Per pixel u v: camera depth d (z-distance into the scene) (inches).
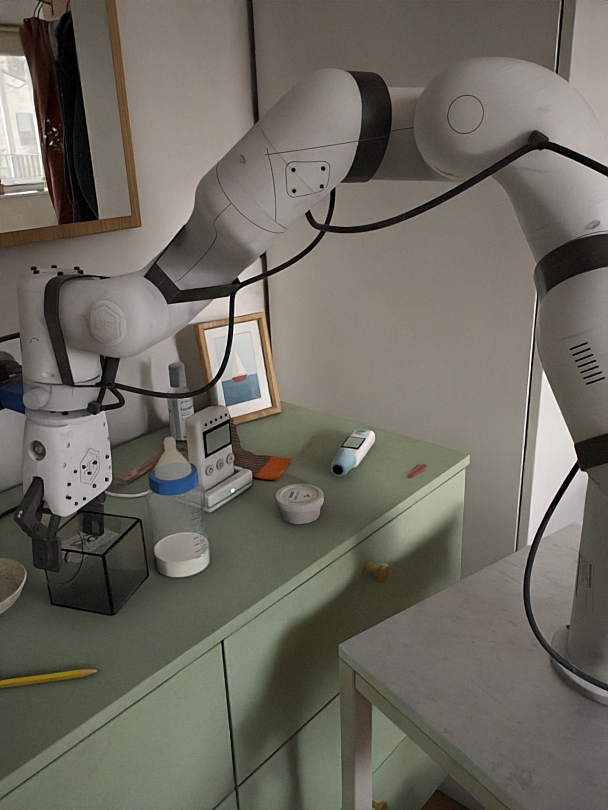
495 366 42.83
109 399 45.52
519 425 42.96
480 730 25.34
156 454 44.64
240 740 31.69
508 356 42.07
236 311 52.35
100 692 25.78
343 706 30.72
